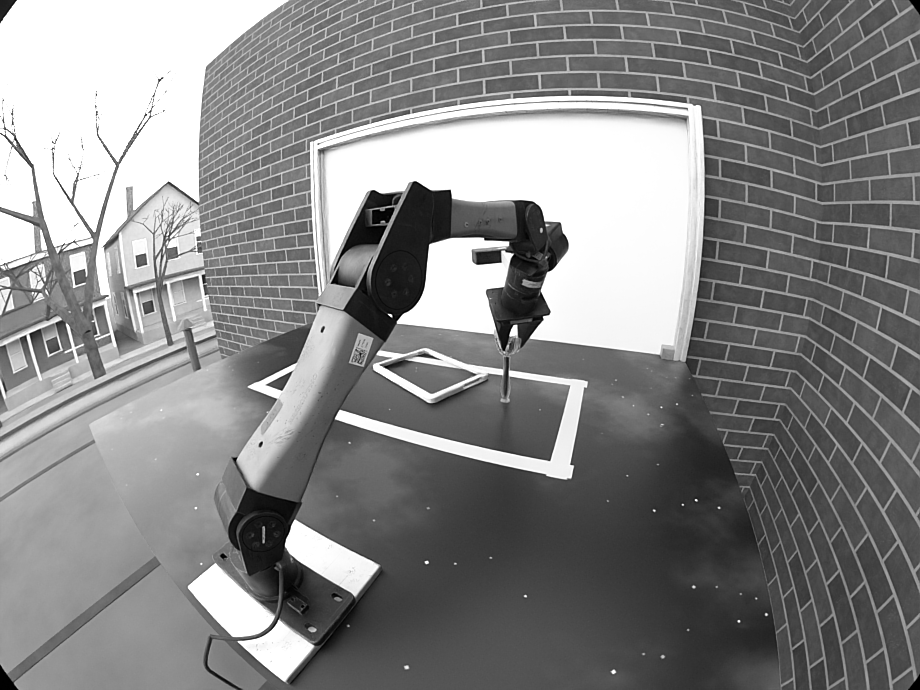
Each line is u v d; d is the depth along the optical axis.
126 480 0.385
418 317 1.250
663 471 0.472
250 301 1.843
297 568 0.295
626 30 0.709
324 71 1.163
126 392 2.427
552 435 0.597
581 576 0.317
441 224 0.329
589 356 0.951
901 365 0.305
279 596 0.236
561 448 0.558
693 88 0.706
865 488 0.357
